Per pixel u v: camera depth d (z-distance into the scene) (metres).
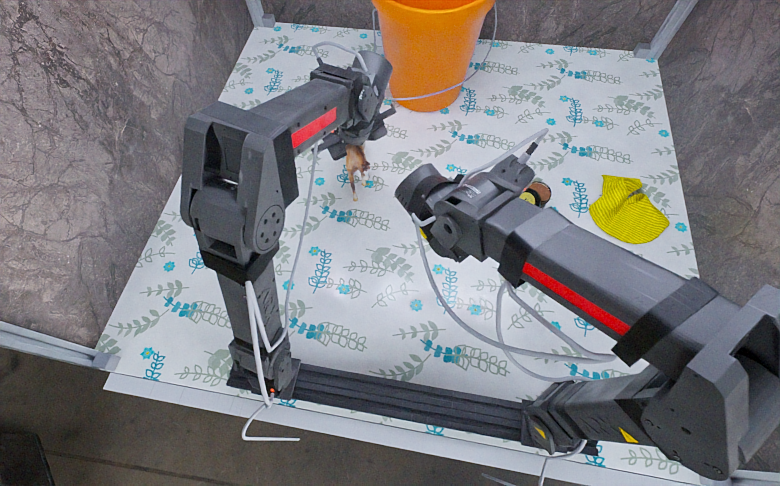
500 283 0.759
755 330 0.267
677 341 0.243
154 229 0.842
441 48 0.781
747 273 0.641
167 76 0.816
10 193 0.545
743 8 0.737
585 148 0.898
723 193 0.719
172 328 0.742
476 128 0.936
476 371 0.687
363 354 0.708
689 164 0.827
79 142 0.638
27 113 0.552
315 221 0.836
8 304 0.564
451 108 0.968
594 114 0.943
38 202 0.586
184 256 0.810
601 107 0.952
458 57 0.819
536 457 0.628
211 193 0.367
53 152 0.597
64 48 0.591
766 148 0.639
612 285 0.278
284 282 0.776
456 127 0.940
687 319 0.247
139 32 0.727
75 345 0.653
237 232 0.360
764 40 0.676
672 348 0.249
